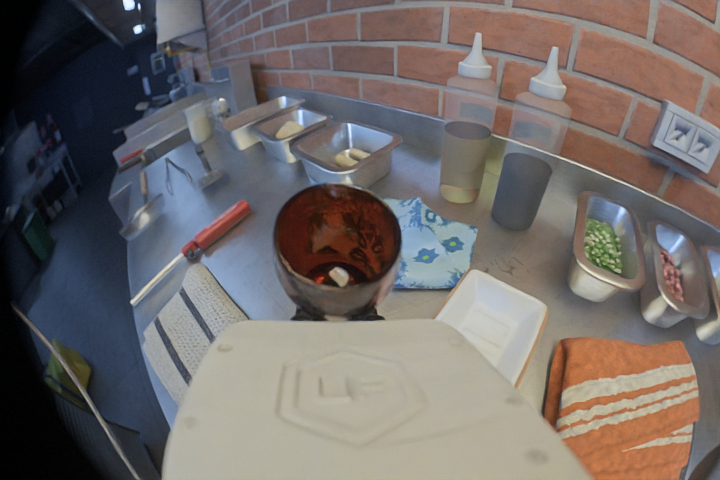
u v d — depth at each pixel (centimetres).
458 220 36.6
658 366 13.8
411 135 53.5
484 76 29.0
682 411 8.8
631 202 33.7
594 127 33.3
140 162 51.5
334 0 45.6
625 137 30.8
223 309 17.8
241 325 6.6
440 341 8.1
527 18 30.3
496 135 43.0
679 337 18.2
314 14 50.9
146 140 61.7
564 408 13.1
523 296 21.2
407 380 5.6
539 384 18.0
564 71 31.9
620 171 33.8
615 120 30.7
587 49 27.9
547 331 22.6
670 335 18.9
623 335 20.7
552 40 30.1
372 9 43.0
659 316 19.5
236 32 77.9
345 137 49.8
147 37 204.0
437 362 6.7
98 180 168.4
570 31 27.9
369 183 41.4
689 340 17.3
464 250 31.0
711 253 22.2
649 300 21.4
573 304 25.1
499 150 44.0
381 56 48.2
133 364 44.0
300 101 62.5
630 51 24.2
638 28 21.8
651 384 12.7
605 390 13.8
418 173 46.2
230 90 71.2
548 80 23.8
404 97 50.6
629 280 20.1
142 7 80.4
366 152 46.7
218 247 28.1
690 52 18.1
